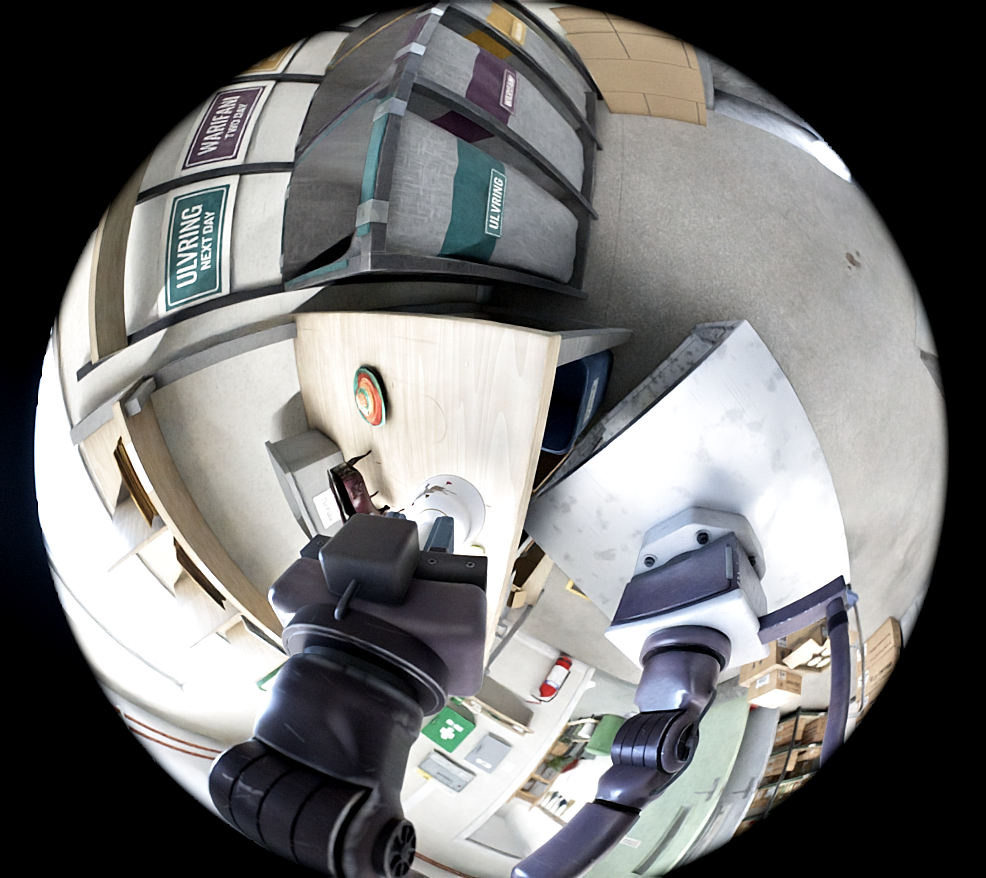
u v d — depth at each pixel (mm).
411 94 157
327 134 189
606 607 537
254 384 522
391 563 86
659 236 658
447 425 335
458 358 283
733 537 260
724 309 645
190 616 310
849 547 445
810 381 506
